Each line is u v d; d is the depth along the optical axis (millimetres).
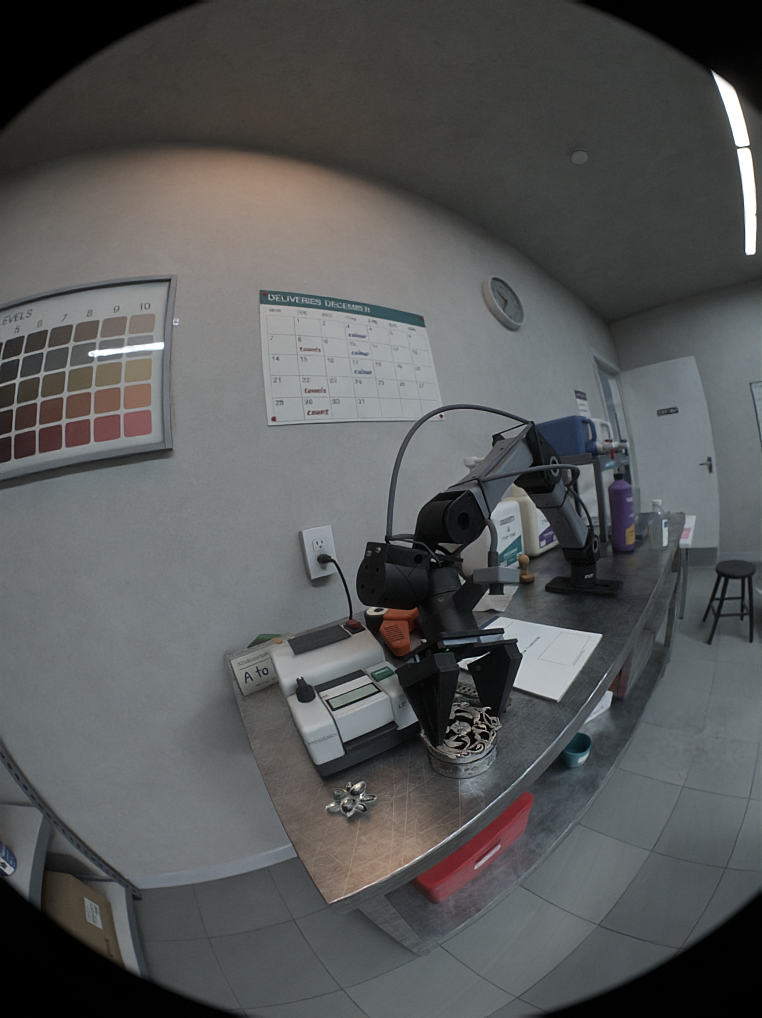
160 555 556
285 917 310
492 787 219
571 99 351
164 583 555
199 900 287
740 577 998
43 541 398
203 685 573
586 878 318
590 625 485
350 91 434
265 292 690
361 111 543
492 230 1360
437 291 1060
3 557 327
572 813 502
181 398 590
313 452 767
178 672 545
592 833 482
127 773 406
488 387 1172
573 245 1418
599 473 956
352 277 850
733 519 1841
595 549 611
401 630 582
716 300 1488
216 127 453
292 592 717
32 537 381
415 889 371
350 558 808
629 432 2528
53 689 353
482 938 216
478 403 1128
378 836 178
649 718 878
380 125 626
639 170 621
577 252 1487
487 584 320
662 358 2196
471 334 1146
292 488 733
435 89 436
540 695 342
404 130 660
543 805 571
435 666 260
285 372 728
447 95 463
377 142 721
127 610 501
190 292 584
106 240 419
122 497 514
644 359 2364
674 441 2144
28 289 307
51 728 317
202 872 393
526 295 1488
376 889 123
